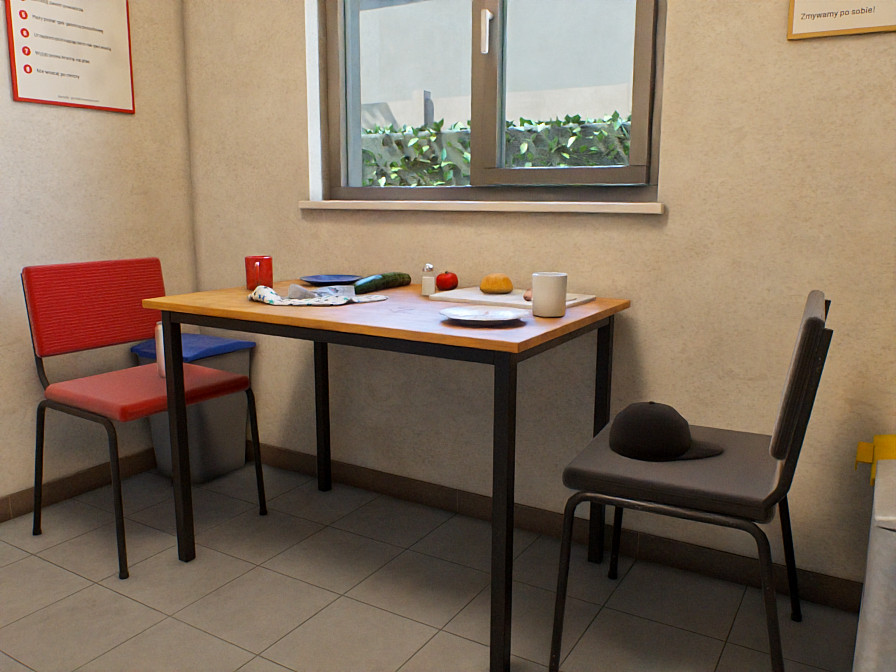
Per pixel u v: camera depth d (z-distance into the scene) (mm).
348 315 1680
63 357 2434
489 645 1685
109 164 2511
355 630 1742
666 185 1904
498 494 1489
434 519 2352
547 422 2187
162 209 2714
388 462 2524
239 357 2690
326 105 2550
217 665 1605
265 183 2618
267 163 2599
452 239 2259
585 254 2047
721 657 1641
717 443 1647
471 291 2037
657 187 2020
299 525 2302
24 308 2306
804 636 1719
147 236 2669
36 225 2313
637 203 1915
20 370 2313
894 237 1660
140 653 1644
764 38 1734
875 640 1154
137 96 2577
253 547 2154
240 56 2588
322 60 2510
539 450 2215
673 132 1875
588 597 1892
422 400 2410
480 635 1724
